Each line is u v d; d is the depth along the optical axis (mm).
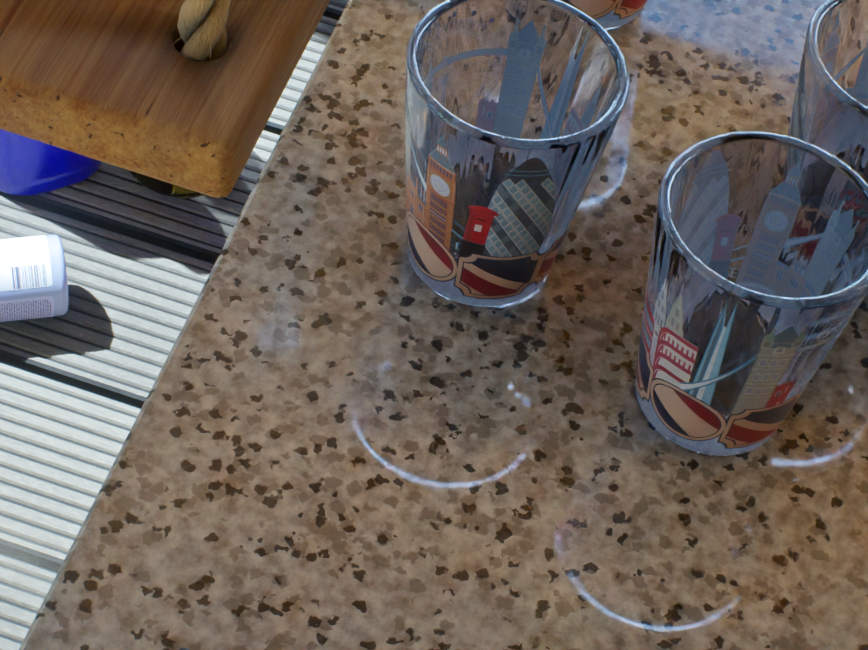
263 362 470
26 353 1634
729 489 465
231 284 483
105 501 441
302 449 456
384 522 447
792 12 568
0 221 1715
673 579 448
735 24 562
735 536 457
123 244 1719
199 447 453
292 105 1841
